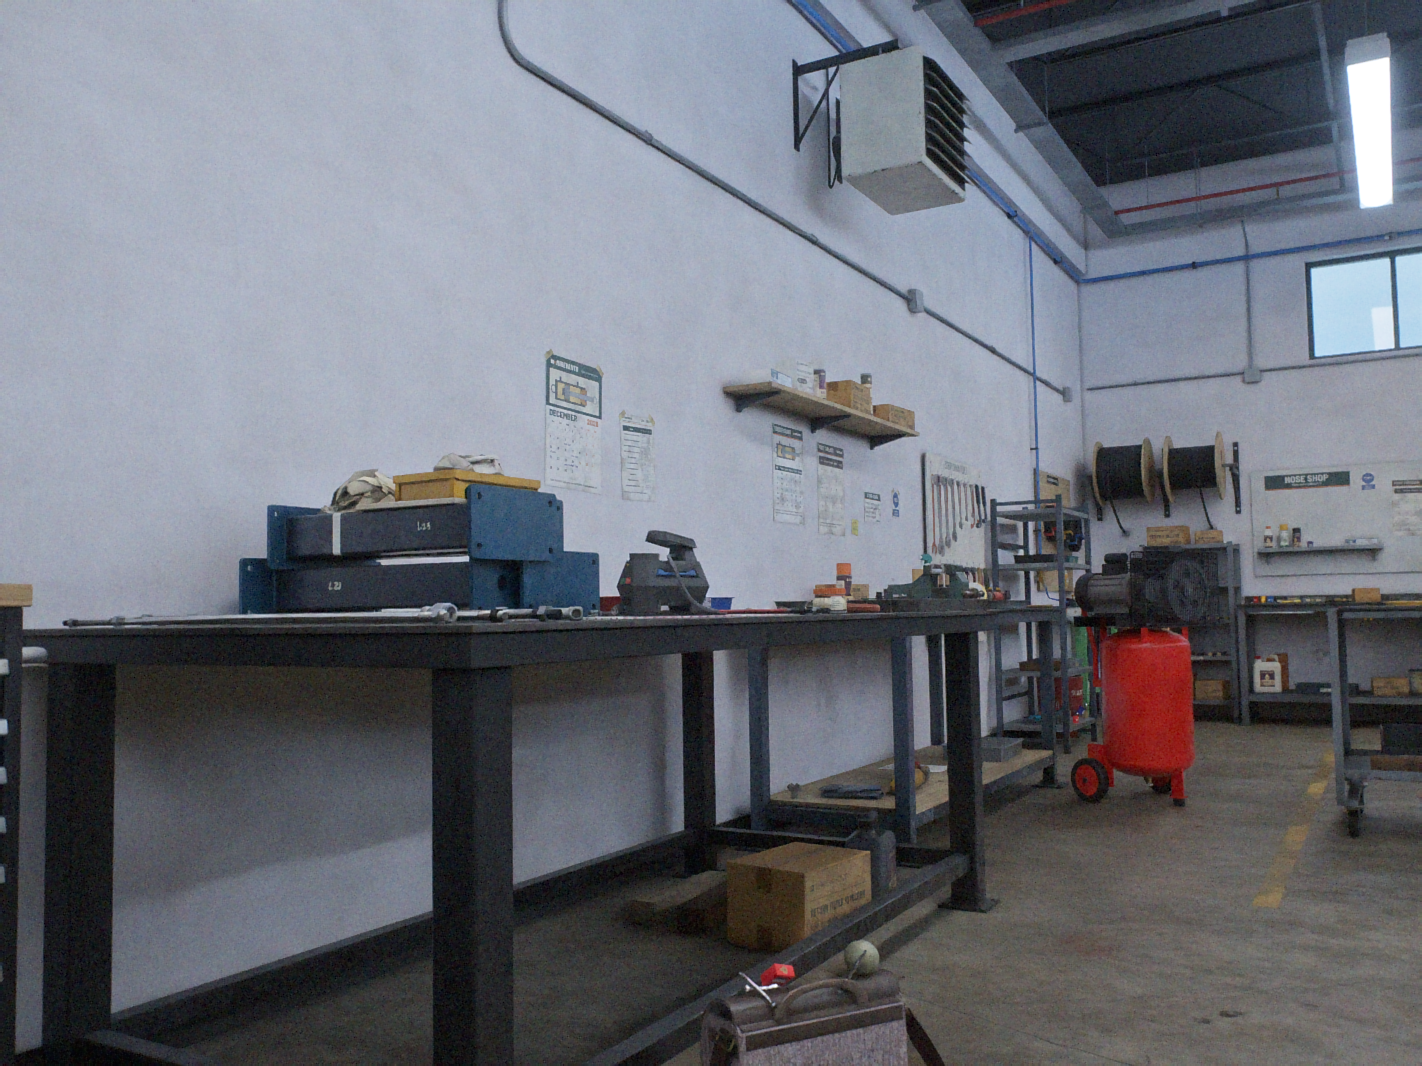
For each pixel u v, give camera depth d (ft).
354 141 10.077
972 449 24.528
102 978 7.160
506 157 11.825
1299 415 30.592
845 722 18.373
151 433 8.308
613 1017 8.783
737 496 15.673
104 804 7.219
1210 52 25.077
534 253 12.148
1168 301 32.327
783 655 16.634
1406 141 29.649
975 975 9.642
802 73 17.801
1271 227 31.116
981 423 25.145
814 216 18.194
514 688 11.576
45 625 7.599
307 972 8.553
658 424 14.061
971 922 11.263
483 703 5.571
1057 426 30.856
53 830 7.122
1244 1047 7.988
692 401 14.769
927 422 22.220
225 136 8.950
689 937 10.903
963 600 11.431
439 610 5.527
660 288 14.233
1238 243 31.502
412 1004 9.150
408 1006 9.105
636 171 13.885
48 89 7.771
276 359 9.270
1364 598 27.749
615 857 11.922
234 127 9.024
